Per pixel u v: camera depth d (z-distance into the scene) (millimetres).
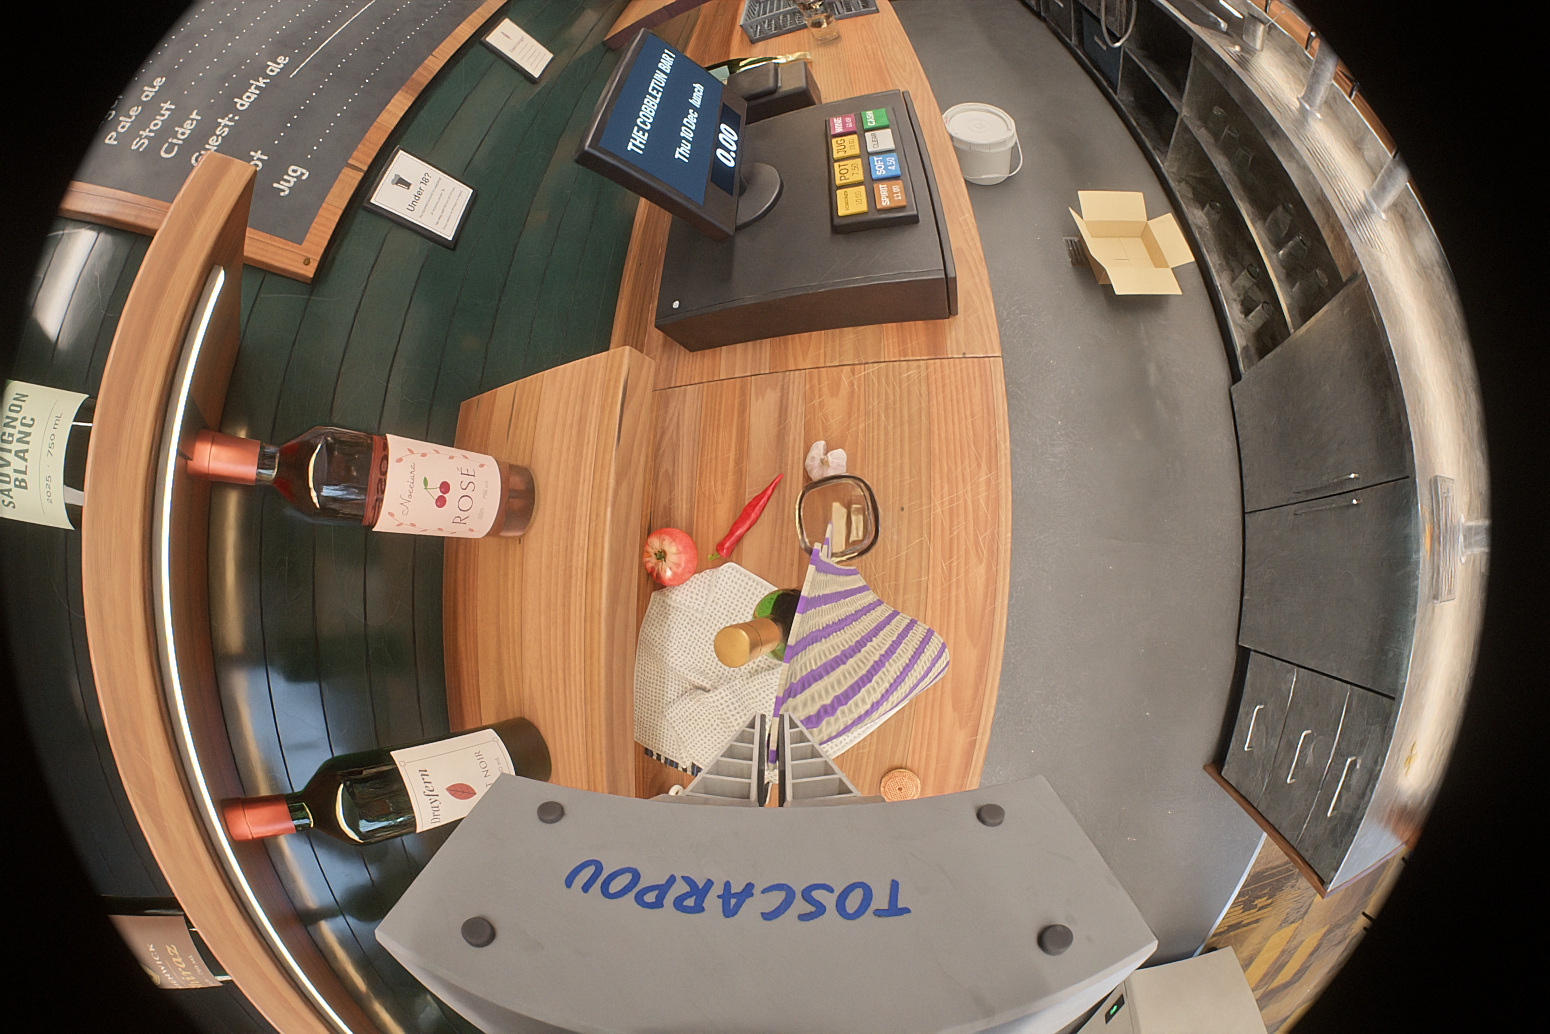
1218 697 773
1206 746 759
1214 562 854
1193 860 641
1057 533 1159
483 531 320
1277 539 590
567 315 614
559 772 329
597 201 633
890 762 512
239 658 206
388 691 368
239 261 103
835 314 561
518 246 508
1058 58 1020
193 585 129
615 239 689
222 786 100
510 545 377
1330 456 339
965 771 463
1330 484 346
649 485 736
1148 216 946
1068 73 1013
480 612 398
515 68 392
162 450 61
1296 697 388
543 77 448
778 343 647
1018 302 1247
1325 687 280
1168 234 821
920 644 316
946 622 503
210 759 94
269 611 247
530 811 73
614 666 321
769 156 563
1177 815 754
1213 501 870
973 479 503
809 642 197
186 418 82
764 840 70
